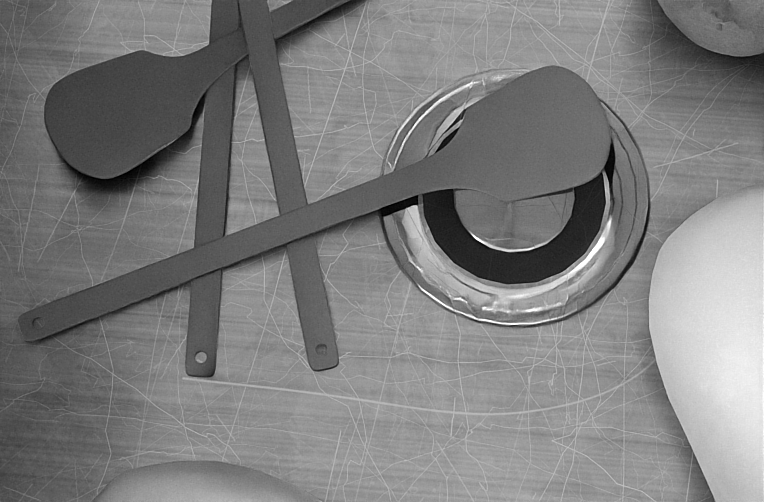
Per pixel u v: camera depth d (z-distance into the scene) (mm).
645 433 734
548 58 772
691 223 699
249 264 754
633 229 752
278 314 749
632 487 729
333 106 769
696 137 762
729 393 673
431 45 774
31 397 743
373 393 740
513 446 734
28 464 737
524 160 755
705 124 764
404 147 763
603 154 753
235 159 765
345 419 738
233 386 742
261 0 769
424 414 738
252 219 758
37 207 762
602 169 753
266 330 747
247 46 765
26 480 735
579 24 775
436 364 742
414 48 774
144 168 765
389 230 754
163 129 760
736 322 671
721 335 673
